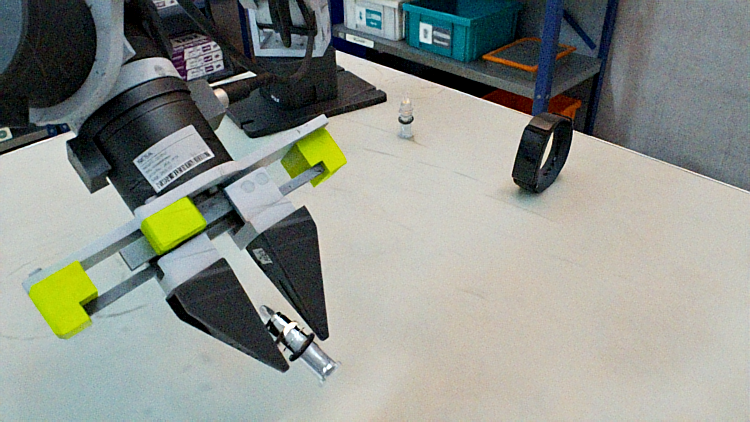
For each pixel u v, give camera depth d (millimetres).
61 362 376
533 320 402
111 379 364
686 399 344
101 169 256
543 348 380
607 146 609
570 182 551
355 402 348
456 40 1930
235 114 666
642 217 501
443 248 470
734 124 1764
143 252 252
